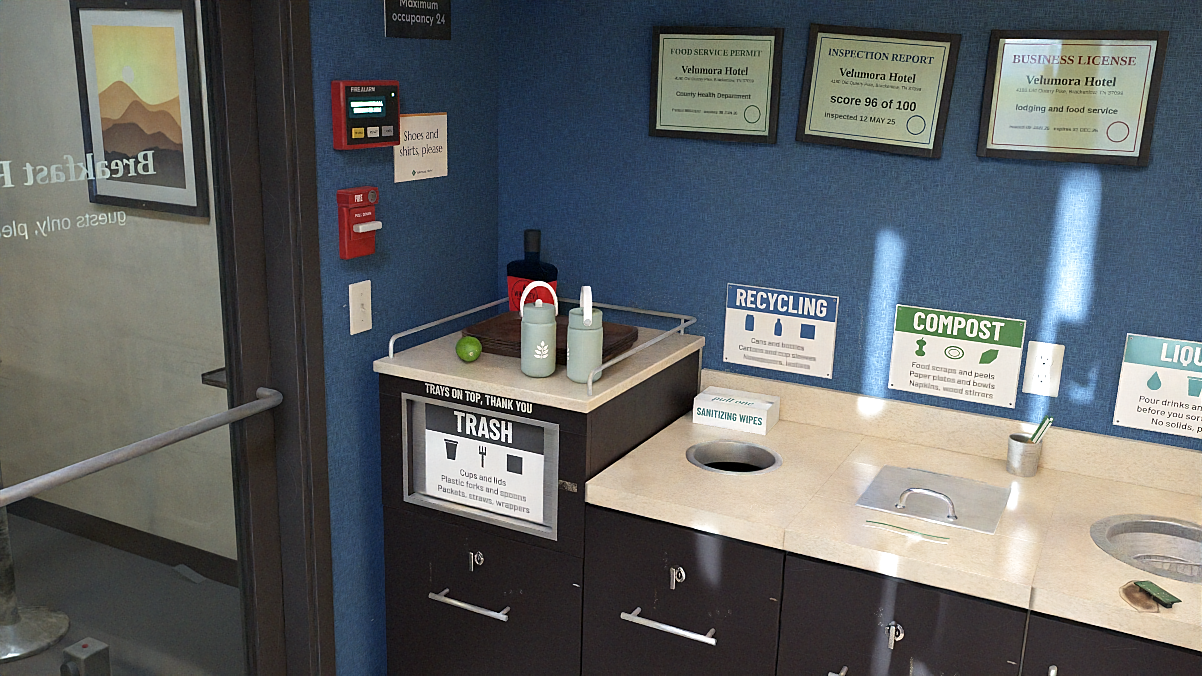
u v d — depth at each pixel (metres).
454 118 2.577
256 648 2.351
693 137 2.488
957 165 2.248
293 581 2.362
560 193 2.708
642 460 2.251
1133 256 2.131
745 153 2.458
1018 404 2.295
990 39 2.148
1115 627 1.705
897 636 1.895
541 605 2.257
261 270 2.190
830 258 2.418
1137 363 2.163
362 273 2.357
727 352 2.580
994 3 2.149
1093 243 2.159
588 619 2.207
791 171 2.416
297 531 2.322
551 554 2.215
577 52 2.601
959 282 2.297
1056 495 2.132
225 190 2.086
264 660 2.369
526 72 2.679
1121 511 2.065
